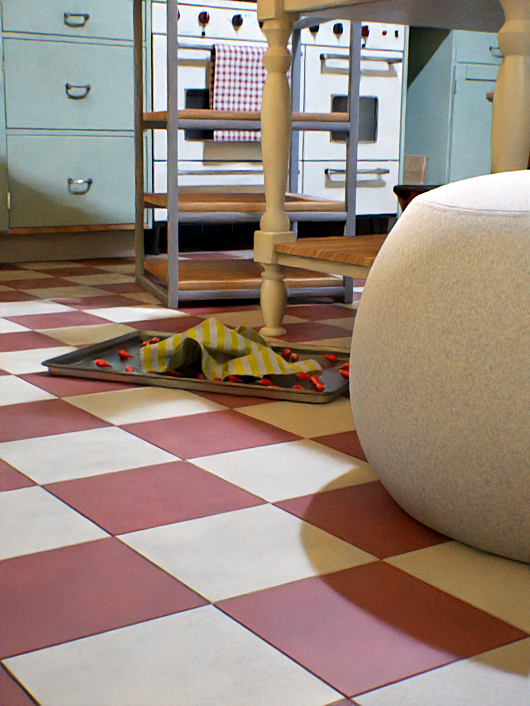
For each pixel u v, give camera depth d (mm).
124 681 845
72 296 2838
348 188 2717
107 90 3559
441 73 4420
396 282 1145
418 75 4533
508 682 853
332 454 1456
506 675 864
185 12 3668
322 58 3991
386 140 4245
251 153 3908
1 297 2802
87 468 1380
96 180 3590
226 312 2617
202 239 4453
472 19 2272
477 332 1037
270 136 2227
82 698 819
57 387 1818
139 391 1798
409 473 1126
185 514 1218
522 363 1006
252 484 1325
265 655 890
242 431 1562
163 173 3723
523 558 1080
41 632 926
